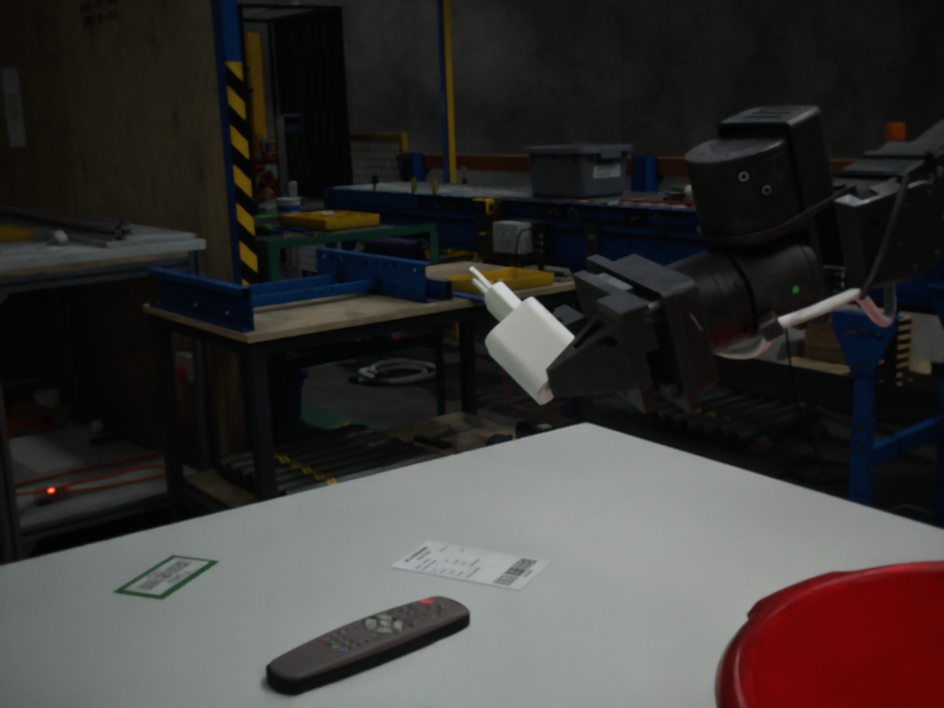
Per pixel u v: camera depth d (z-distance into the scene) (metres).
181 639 1.028
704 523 1.267
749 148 0.609
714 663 0.950
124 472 3.122
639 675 0.934
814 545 1.194
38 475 3.133
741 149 0.612
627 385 0.589
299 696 0.920
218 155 2.982
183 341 3.368
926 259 0.666
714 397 4.386
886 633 0.782
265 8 6.336
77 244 2.948
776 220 0.613
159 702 0.918
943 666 0.790
